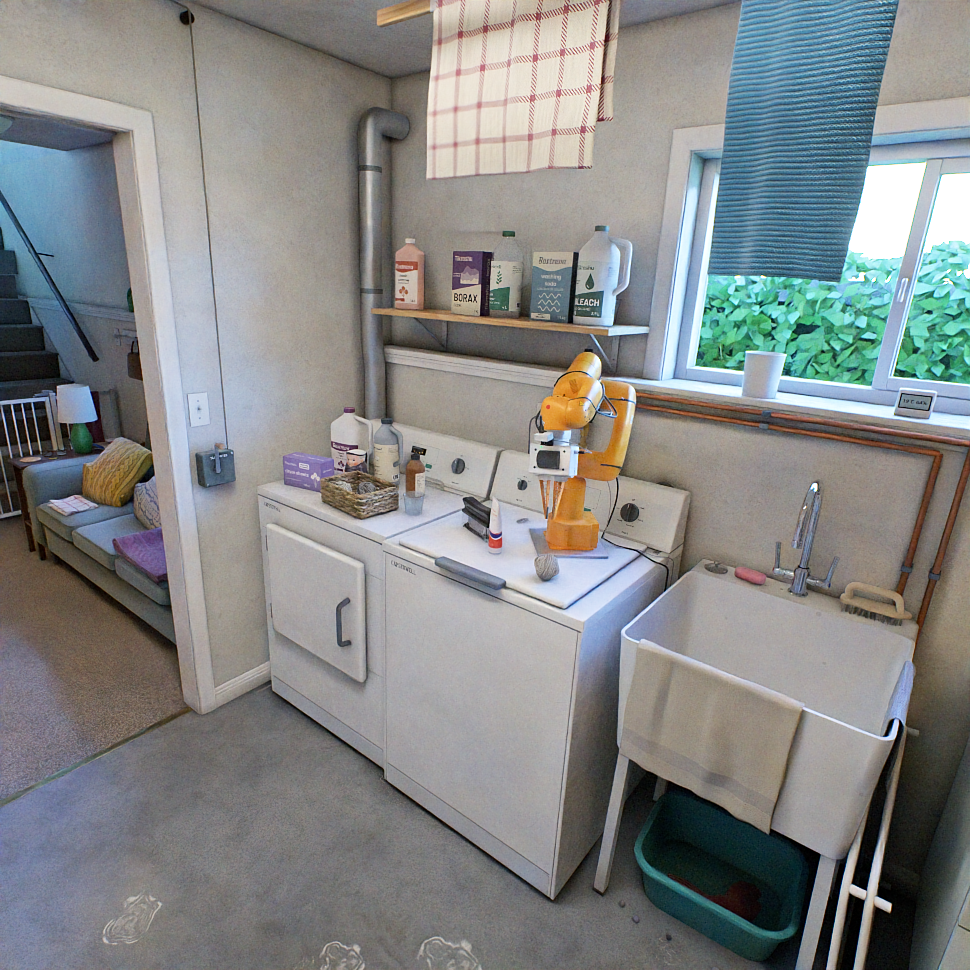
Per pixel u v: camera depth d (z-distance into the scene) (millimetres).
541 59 1057
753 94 874
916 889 1789
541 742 1617
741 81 876
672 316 1986
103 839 1875
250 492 2375
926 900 1555
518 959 1595
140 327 2012
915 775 1735
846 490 1684
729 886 1815
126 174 1852
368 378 2627
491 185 2276
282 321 2316
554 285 1974
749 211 910
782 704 1277
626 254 1820
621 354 2107
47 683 2561
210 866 1805
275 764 2193
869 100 795
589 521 1772
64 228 4630
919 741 1709
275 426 2396
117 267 4242
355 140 2387
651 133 1888
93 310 4361
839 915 1234
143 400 4222
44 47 1594
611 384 1689
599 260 1830
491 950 1613
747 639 1801
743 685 1324
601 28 982
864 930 1211
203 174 1941
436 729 1879
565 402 1506
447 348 2578
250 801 2034
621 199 1990
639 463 2046
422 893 1755
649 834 1824
